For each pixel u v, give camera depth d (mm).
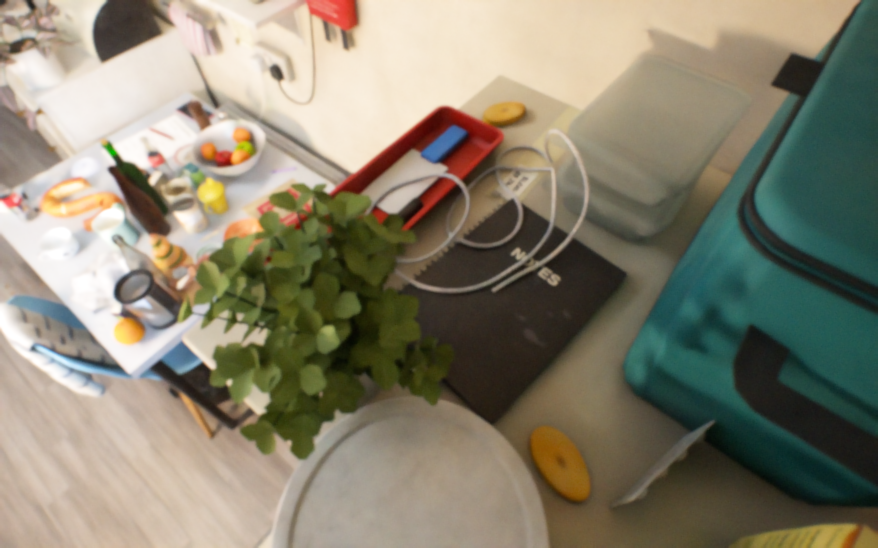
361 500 304
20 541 1660
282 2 1183
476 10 925
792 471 325
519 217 501
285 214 1537
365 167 531
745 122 743
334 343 262
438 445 323
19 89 1628
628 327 442
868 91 264
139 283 1246
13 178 2701
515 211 510
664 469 322
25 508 1720
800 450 305
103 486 1760
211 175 1645
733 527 347
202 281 281
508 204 516
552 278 460
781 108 350
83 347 1403
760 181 242
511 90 654
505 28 909
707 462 373
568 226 513
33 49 1457
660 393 363
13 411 1926
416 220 486
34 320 1305
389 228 300
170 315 1274
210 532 1670
